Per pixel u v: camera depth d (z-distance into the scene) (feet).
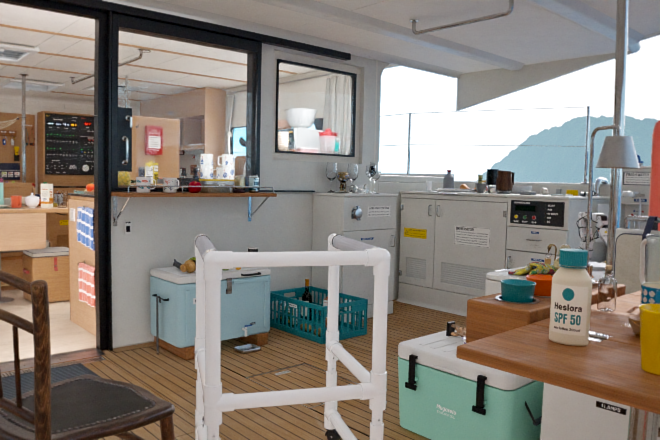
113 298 11.061
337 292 7.214
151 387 9.099
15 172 22.871
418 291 15.826
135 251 11.299
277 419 8.008
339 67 14.706
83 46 14.303
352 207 13.563
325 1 10.793
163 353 10.911
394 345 11.836
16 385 3.778
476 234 14.363
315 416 8.144
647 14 10.857
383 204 14.260
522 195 13.340
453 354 7.255
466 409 6.925
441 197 15.140
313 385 9.424
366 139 15.327
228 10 11.473
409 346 7.599
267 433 7.547
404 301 16.171
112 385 4.881
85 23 12.133
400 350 7.685
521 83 16.106
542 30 12.355
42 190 15.115
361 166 15.271
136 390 4.789
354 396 5.602
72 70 17.566
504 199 13.738
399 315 14.546
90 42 13.873
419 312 14.927
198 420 6.837
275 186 13.457
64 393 4.639
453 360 7.047
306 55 13.821
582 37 12.797
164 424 4.487
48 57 15.634
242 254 5.218
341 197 13.436
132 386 4.879
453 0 10.528
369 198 13.920
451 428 7.117
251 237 13.107
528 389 6.739
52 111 23.012
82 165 23.976
